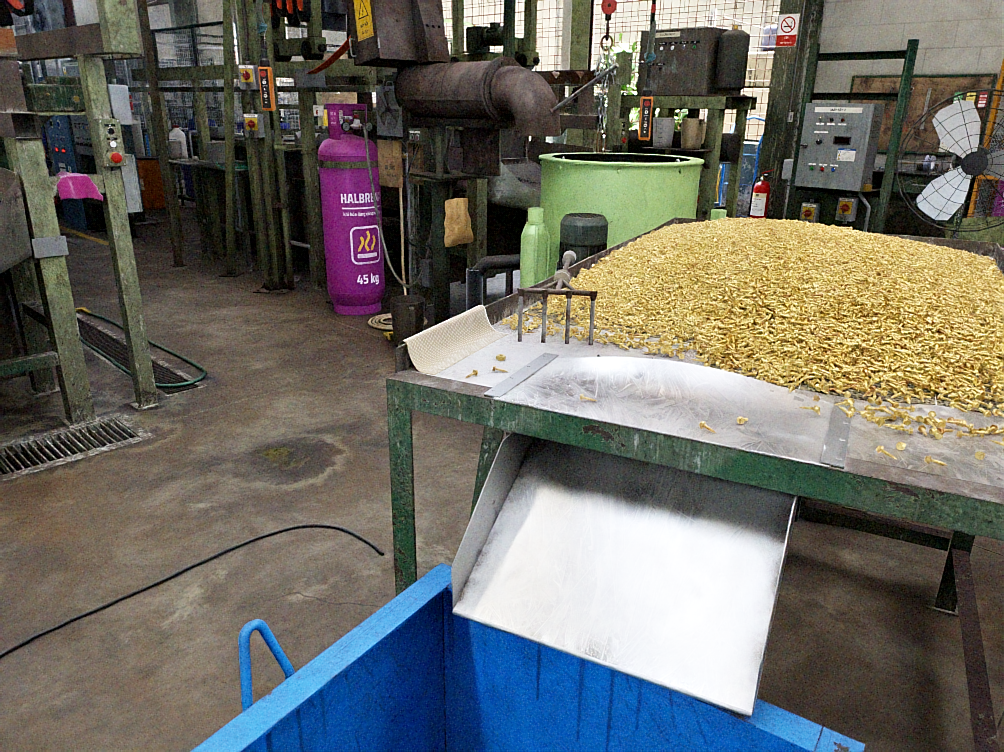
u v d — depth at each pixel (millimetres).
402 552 1409
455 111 3547
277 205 5164
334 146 4448
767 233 2197
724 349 1417
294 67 4975
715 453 1063
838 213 4889
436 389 1254
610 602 1081
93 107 2869
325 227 4666
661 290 1779
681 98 4962
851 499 995
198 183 6283
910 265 1974
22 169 2743
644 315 1640
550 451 1283
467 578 1154
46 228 2847
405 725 1276
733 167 5213
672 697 1067
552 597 1105
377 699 1191
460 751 1387
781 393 1220
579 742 1201
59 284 2928
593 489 1214
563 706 1198
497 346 1476
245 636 962
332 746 1118
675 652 1014
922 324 1520
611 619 1064
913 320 1543
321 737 1092
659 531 1139
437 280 4037
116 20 2562
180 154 6537
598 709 1156
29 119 2758
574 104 5297
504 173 4464
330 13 4041
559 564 1138
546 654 1187
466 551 1134
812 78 4865
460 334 1479
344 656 1053
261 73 4427
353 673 1124
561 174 3391
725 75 4832
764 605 1030
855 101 6480
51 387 3462
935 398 1247
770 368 1340
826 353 1404
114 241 3046
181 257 6128
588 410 1166
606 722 1155
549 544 1165
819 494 1013
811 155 4796
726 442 1062
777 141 6601
